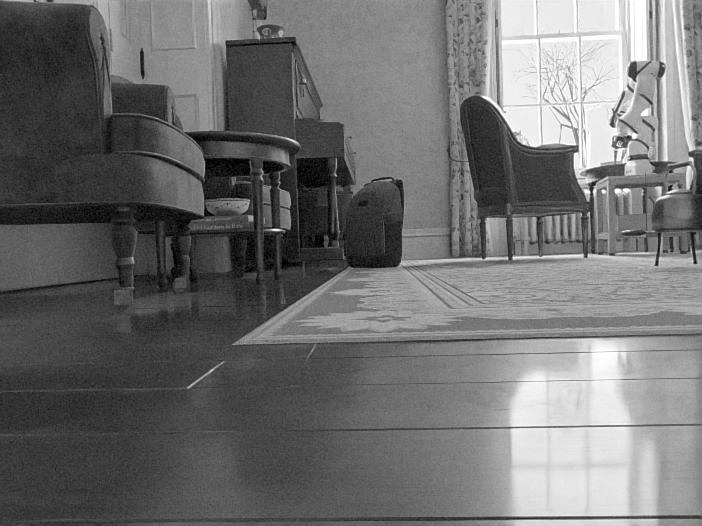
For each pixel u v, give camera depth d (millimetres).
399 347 647
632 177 3520
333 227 3181
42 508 263
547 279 1615
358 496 264
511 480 276
